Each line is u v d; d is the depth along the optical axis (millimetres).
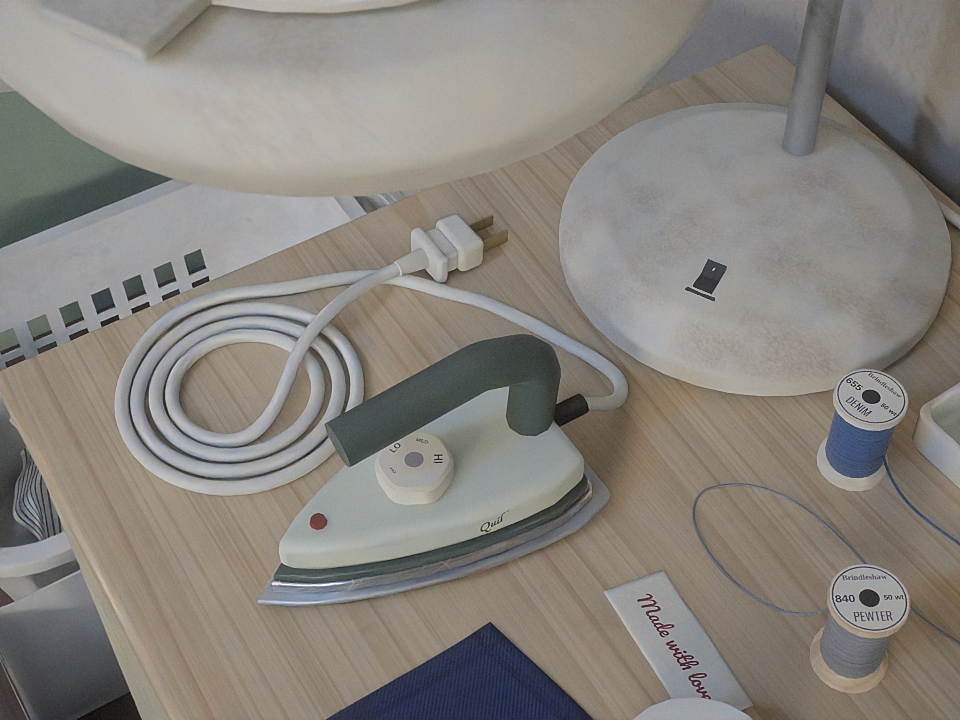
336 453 639
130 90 238
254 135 235
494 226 723
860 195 691
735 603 589
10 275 1463
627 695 565
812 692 564
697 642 578
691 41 935
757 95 781
